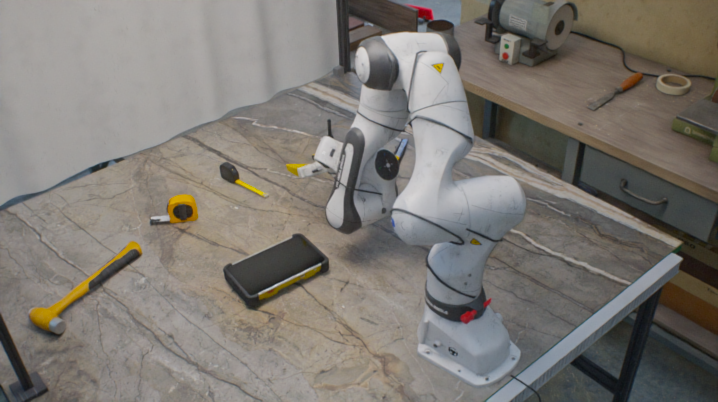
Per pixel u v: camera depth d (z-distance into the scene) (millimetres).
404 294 1665
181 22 2111
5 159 1970
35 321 1608
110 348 1571
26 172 2010
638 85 2371
